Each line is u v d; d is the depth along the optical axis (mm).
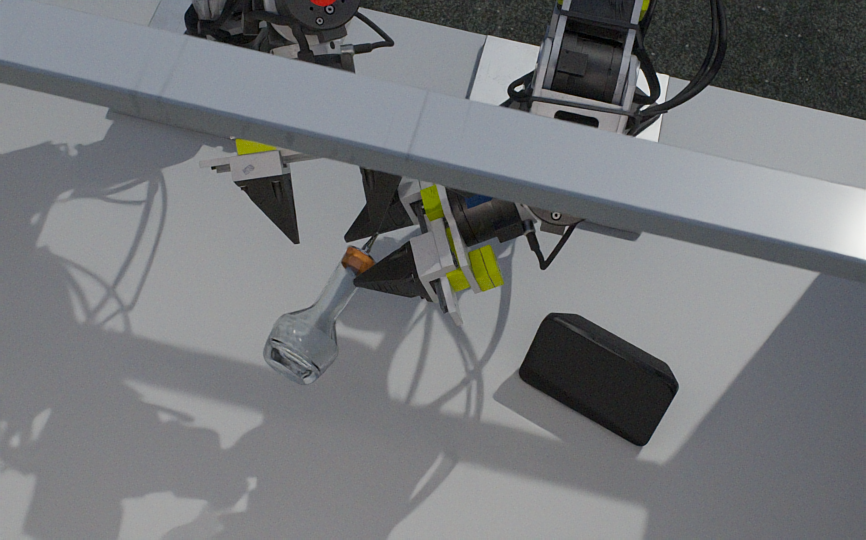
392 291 984
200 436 1150
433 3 2458
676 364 1224
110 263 1240
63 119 1329
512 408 1186
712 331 1246
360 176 1316
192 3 1310
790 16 2505
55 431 1142
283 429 1159
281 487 1129
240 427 1157
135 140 1321
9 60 474
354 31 1422
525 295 1253
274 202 983
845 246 456
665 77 1398
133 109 480
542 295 1255
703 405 1202
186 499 1117
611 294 1261
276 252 1260
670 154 472
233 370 1187
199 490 1122
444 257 948
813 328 1256
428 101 478
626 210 460
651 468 1164
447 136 470
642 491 1151
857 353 1244
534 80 964
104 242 1252
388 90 479
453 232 961
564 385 1174
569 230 957
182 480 1126
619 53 951
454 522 1123
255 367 1190
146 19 1410
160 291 1227
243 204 1288
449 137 469
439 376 1199
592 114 921
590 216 469
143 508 1110
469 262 958
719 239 462
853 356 1242
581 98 920
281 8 895
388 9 2441
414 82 1389
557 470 1156
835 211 464
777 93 2396
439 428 1170
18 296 1213
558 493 1144
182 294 1227
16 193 1276
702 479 1161
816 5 2527
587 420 1185
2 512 1099
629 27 951
